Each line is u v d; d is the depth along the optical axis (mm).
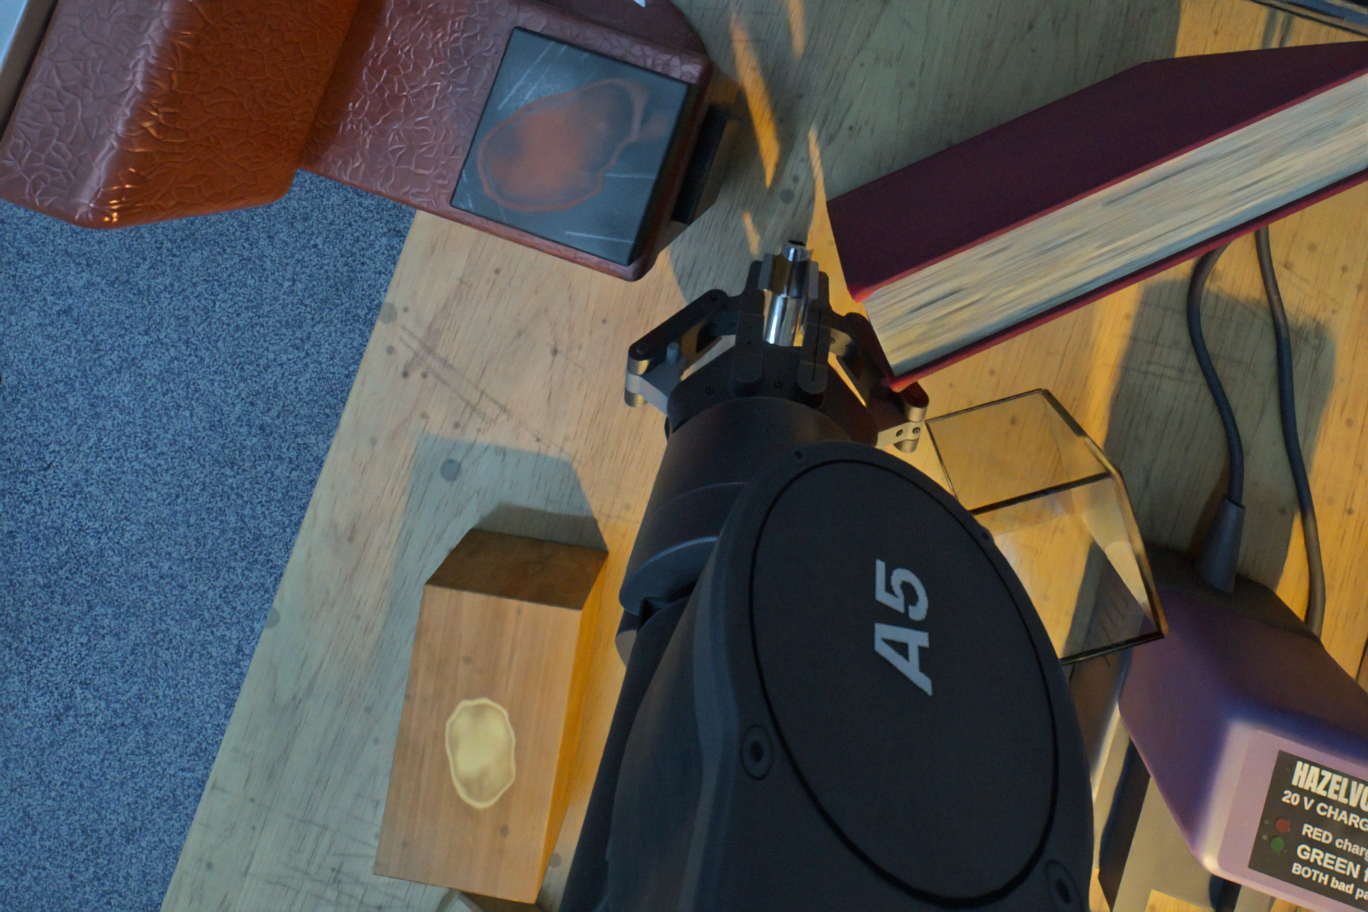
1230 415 304
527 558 299
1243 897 251
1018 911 55
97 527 1195
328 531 315
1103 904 297
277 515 1190
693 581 137
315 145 197
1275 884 212
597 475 314
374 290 1216
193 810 1157
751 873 51
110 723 1170
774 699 64
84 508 1198
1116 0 326
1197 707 231
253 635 1176
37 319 1224
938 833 58
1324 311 313
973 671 74
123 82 145
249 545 1187
